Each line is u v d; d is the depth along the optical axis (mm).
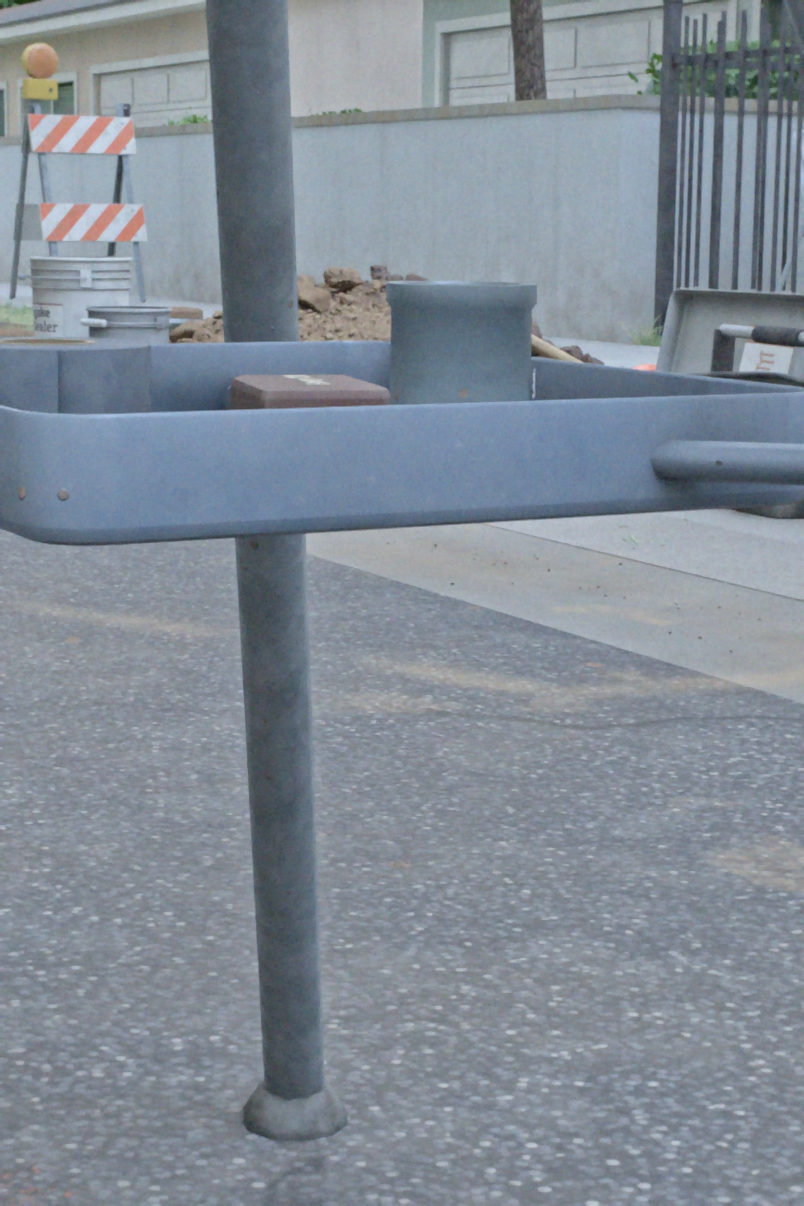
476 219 10230
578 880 1798
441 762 2180
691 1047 1439
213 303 12783
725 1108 1342
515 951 1623
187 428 614
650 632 2884
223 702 2434
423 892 1761
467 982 1556
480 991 1538
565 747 2247
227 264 1017
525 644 2784
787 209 9329
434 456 651
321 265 11592
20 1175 1236
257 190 992
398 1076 1385
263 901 1217
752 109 9461
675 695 2498
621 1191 1226
